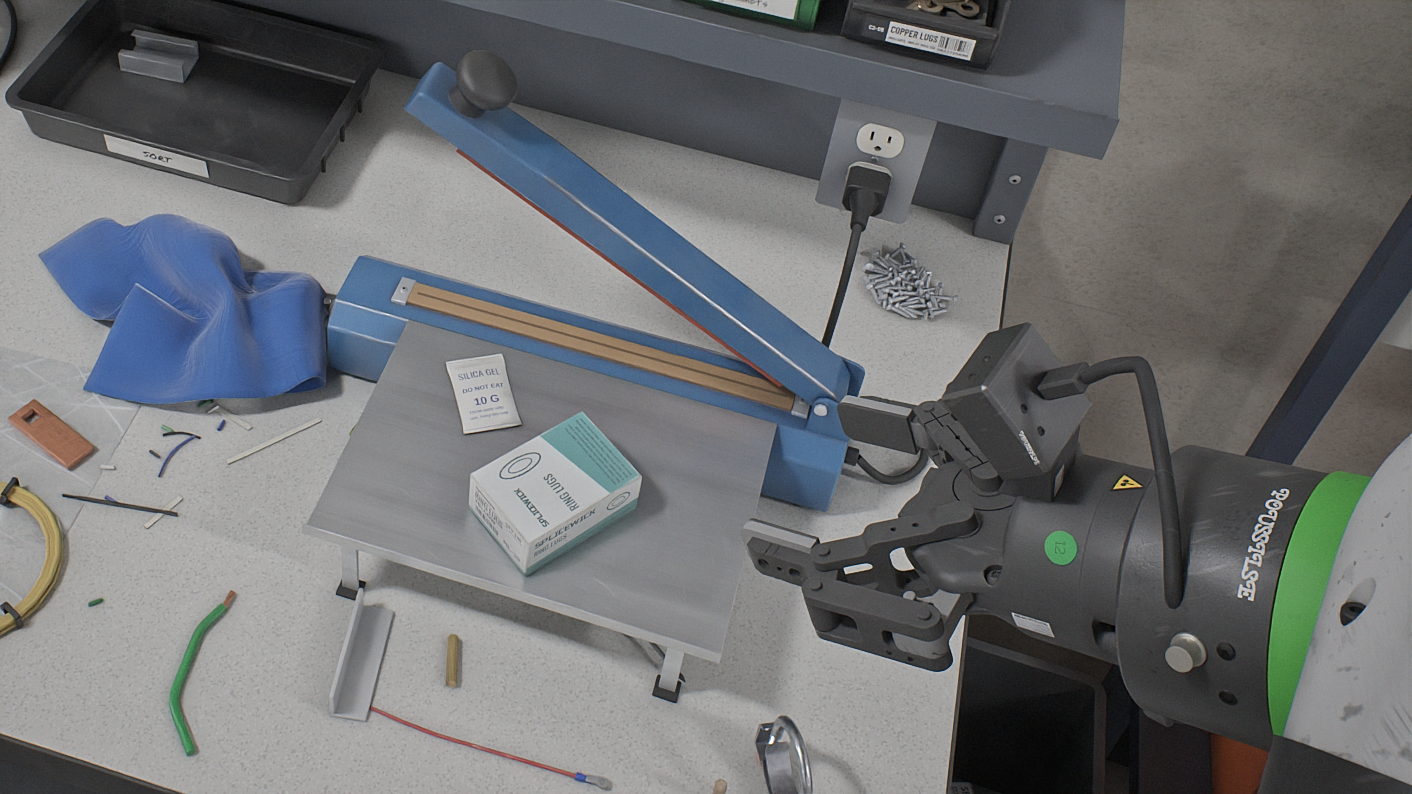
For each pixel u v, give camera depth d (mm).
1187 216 1477
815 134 1463
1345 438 1601
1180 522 560
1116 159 1458
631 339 1241
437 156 1488
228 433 1240
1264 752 1503
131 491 1196
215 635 1115
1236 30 1338
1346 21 1305
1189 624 548
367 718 1078
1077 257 1548
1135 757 1672
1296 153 1399
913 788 1070
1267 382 1582
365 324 1245
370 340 1244
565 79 1509
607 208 1120
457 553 1087
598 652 1125
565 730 1081
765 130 1477
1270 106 1376
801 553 663
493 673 1108
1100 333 1604
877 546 641
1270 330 1538
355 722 1075
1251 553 542
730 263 1412
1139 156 1449
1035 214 1528
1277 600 530
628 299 1372
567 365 1215
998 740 1753
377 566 1163
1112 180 1475
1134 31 1366
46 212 1400
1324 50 1327
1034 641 1970
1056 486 602
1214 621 543
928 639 605
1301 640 523
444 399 1183
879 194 1160
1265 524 546
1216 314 1544
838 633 639
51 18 1595
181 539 1169
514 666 1113
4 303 1321
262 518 1186
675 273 1127
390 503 1113
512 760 1063
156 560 1155
